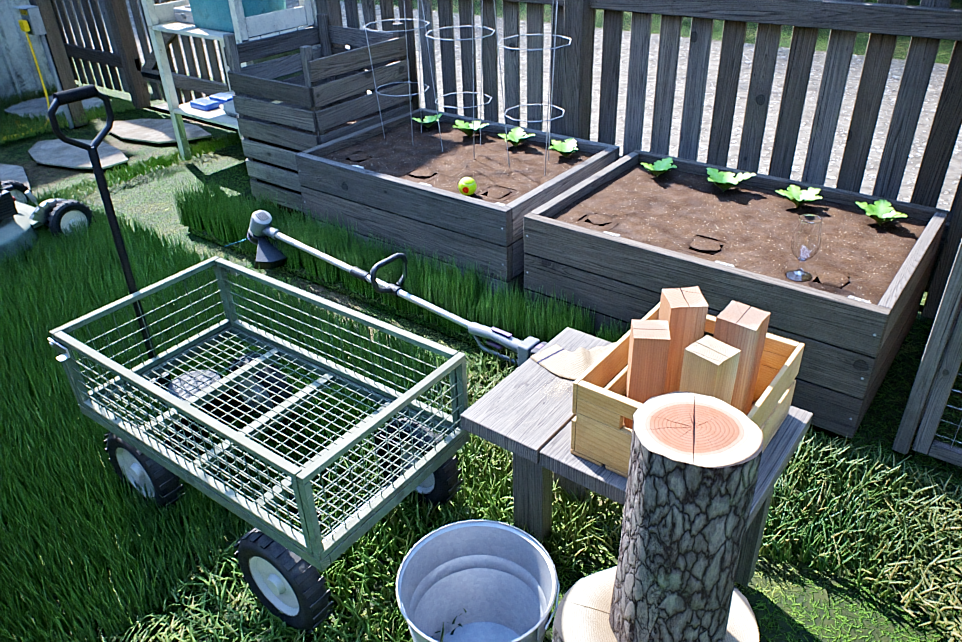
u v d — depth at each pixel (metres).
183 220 3.562
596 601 1.246
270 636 1.631
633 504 1.031
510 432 1.523
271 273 3.213
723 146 2.962
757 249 2.355
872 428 2.243
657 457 0.955
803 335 2.105
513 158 3.126
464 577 1.622
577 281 2.517
